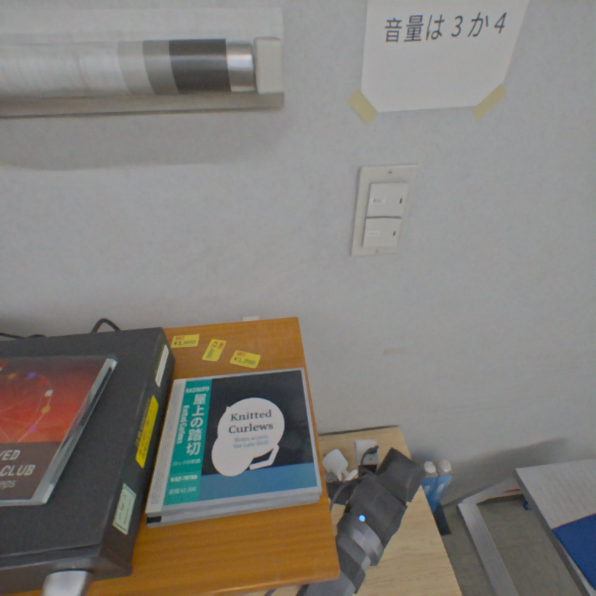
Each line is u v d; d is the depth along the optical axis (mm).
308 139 342
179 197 366
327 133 341
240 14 255
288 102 318
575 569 703
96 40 249
